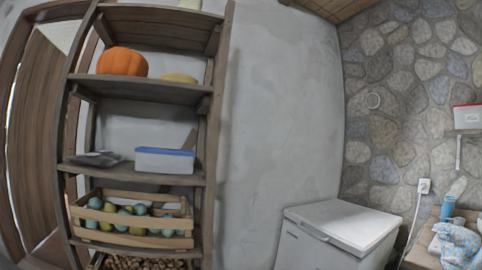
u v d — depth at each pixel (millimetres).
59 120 367
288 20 1121
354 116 1206
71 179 595
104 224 469
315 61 1198
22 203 554
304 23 1184
